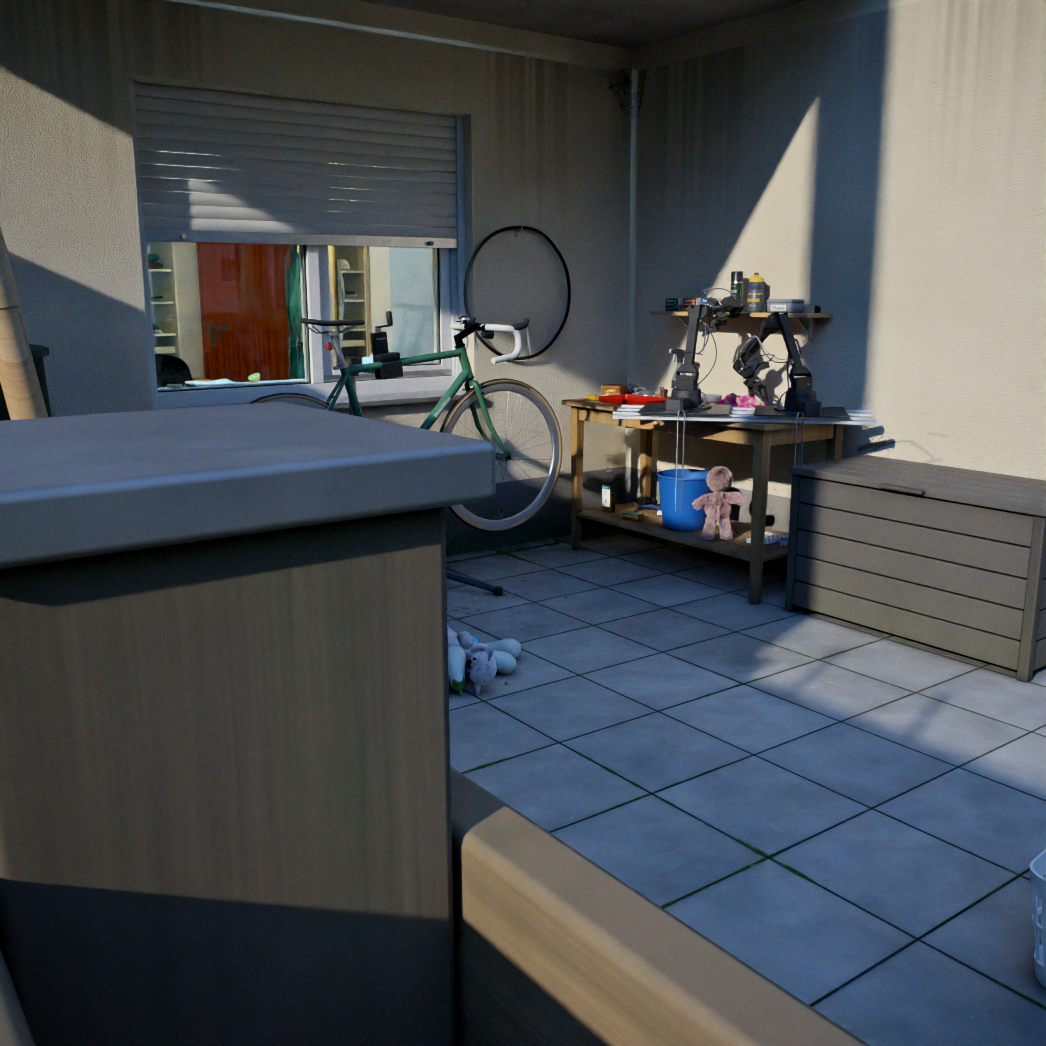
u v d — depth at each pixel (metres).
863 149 4.325
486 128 4.927
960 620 3.662
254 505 0.173
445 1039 0.229
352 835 0.205
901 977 1.972
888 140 4.224
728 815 2.607
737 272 4.838
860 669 3.625
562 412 5.504
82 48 3.842
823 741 3.038
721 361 5.141
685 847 2.456
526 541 5.514
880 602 3.932
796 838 2.492
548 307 5.328
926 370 4.226
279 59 4.287
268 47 4.251
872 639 3.941
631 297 5.612
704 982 0.174
